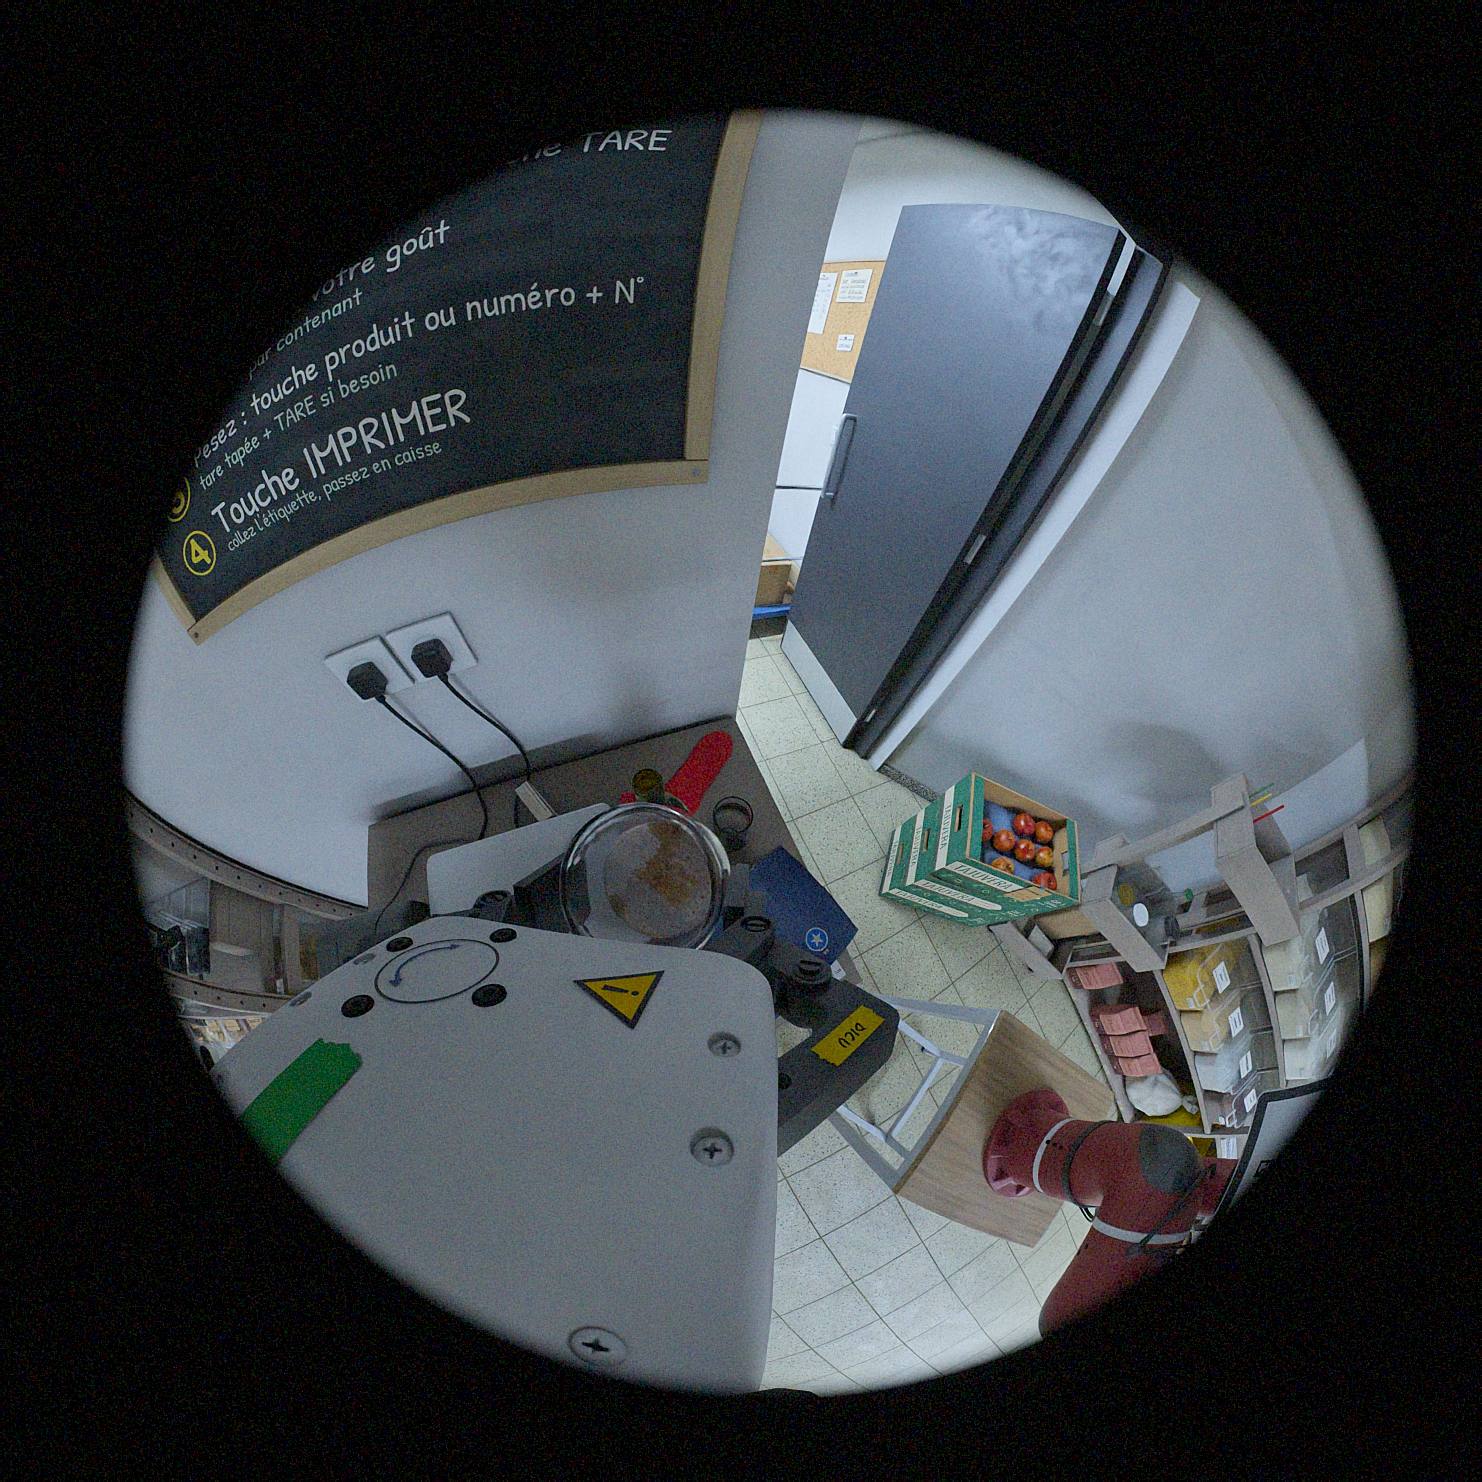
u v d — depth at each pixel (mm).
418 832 493
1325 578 252
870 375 818
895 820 1559
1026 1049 467
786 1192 758
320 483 138
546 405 205
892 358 726
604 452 262
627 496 315
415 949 57
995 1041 473
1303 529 248
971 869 935
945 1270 552
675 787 630
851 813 1541
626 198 81
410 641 304
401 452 168
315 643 236
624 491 309
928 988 1199
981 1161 358
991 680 1059
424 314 93
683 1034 50
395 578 251
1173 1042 926
